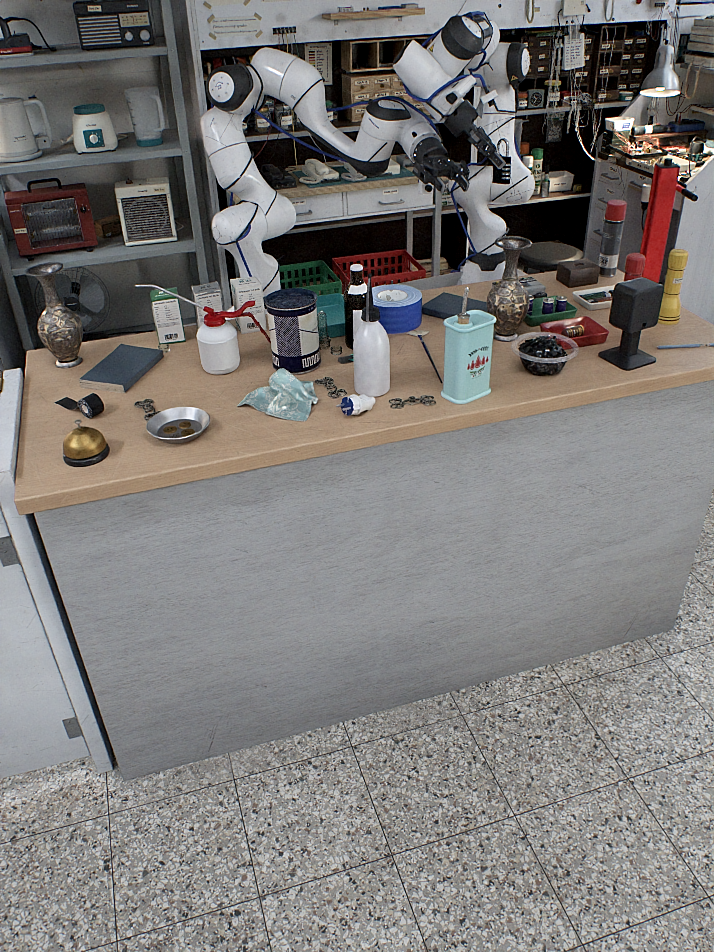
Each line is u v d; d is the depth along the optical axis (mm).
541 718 2003
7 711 1731
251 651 1781
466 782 1859
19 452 1496
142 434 1535
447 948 1550
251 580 1667
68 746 1846
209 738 1900
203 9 3016
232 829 1779
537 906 1612
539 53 3583
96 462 1452
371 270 3908
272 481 1544
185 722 1844
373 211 3237
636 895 1622
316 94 1933
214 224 2035
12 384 1690
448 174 1872
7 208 3084
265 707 1899
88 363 1808
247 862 1713
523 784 1849
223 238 2034
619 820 1763
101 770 1907
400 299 1938
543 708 2029
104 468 1439
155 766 1897
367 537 1699
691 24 3622
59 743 1832
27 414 1618
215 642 1733
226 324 1698
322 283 3699
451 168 1866
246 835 1766
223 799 1843
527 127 3909
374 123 1896
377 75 3439
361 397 1574
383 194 3210
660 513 1947
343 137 1997
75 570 1519
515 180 2277
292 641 1803
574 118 3624
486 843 1731
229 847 1744
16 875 1702
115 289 3750
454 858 1705
